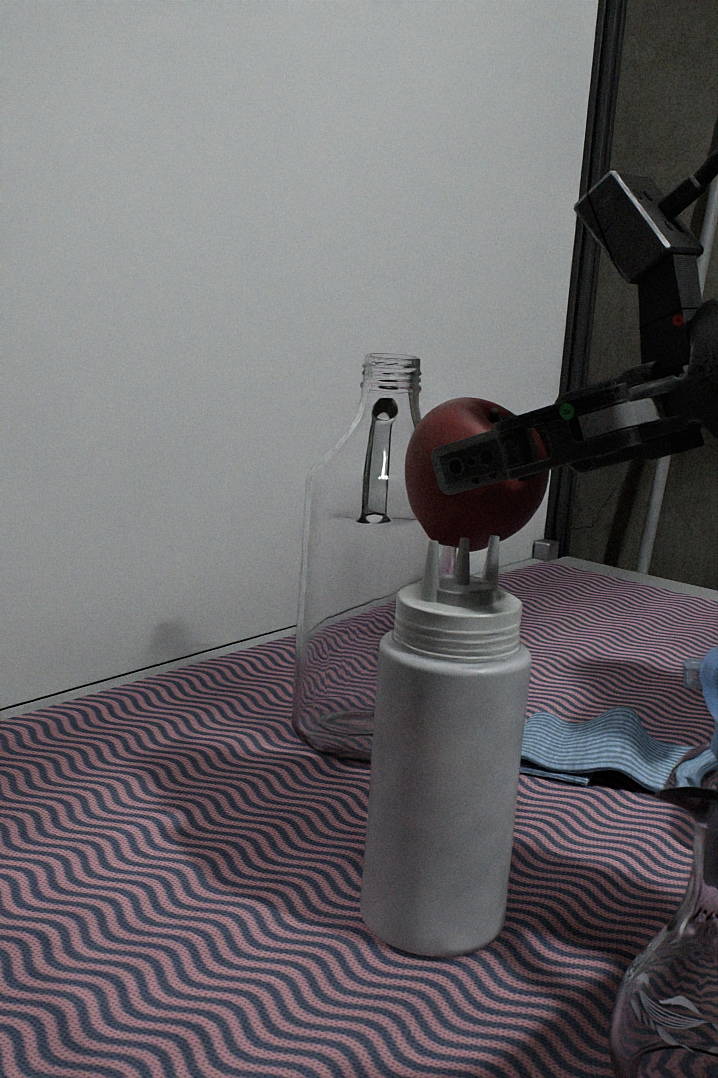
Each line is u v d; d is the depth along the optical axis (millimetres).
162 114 815
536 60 1127
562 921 597
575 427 504
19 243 751
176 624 915
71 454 812
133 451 852
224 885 609
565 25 1152
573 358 1259
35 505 798
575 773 752
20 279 757
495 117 1096
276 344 939
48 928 563
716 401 497
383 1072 481
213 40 836
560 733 799
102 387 821
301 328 957
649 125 2399
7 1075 465
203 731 792
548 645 1010
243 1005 517
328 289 972
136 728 790
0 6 712
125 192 804
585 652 998
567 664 967
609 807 723
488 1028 512
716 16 2294
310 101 917
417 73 1004
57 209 767
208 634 943
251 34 861
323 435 1001
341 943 566
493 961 560
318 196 943
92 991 519
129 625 880
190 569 915
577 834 687
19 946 547
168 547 894
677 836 693
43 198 758
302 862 637
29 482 791
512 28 1090
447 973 549
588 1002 535
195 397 886
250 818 680
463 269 1103
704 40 2313
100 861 624
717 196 2289
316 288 961
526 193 1156
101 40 768
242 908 590
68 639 840
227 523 936
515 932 585
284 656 942
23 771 719
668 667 976
